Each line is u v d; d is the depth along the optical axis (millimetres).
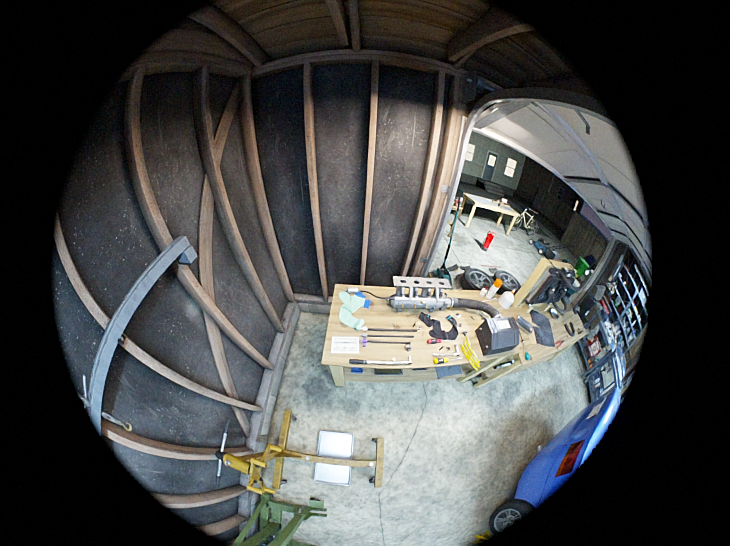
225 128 640
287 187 1218
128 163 189
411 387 1487
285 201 1298
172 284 524
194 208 616
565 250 4002
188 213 584
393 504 565
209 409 608
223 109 571
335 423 1233
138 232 327
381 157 1038
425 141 925
